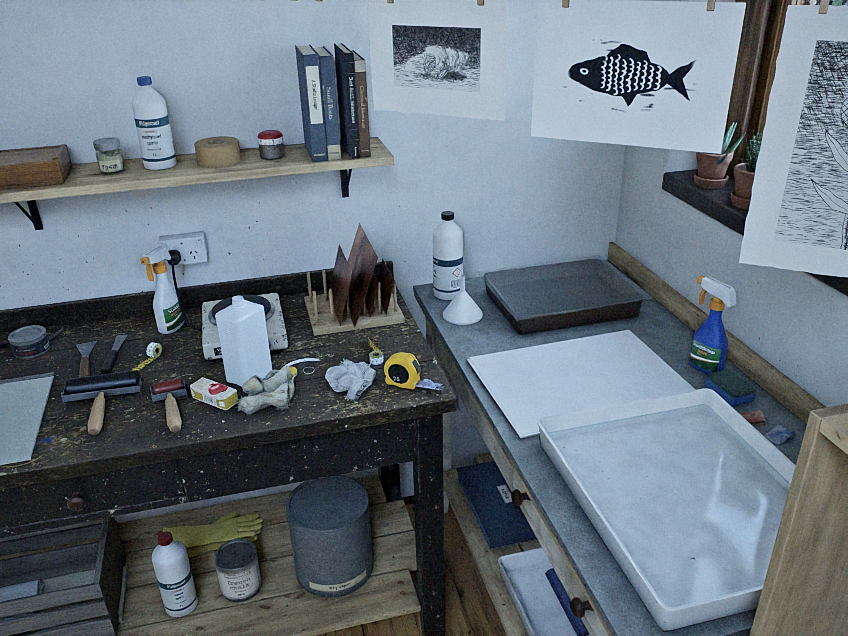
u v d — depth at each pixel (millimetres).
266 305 1919
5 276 1952
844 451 841
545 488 1440
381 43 1284
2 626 1824
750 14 1826
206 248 2054
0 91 1757
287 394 1655
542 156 2183
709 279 1718
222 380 1750
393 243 2190
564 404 1667
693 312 1949
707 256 1918
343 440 1686
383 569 2121
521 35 2007
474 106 1263
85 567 2140
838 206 1092
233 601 2031
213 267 2085
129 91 1826
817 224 1114
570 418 1554
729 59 1068
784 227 1136
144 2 1749
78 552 2133
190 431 1578
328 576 2000
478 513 2239
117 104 1833
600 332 1968
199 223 2018
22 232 1913
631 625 1160
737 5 1035
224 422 1603
